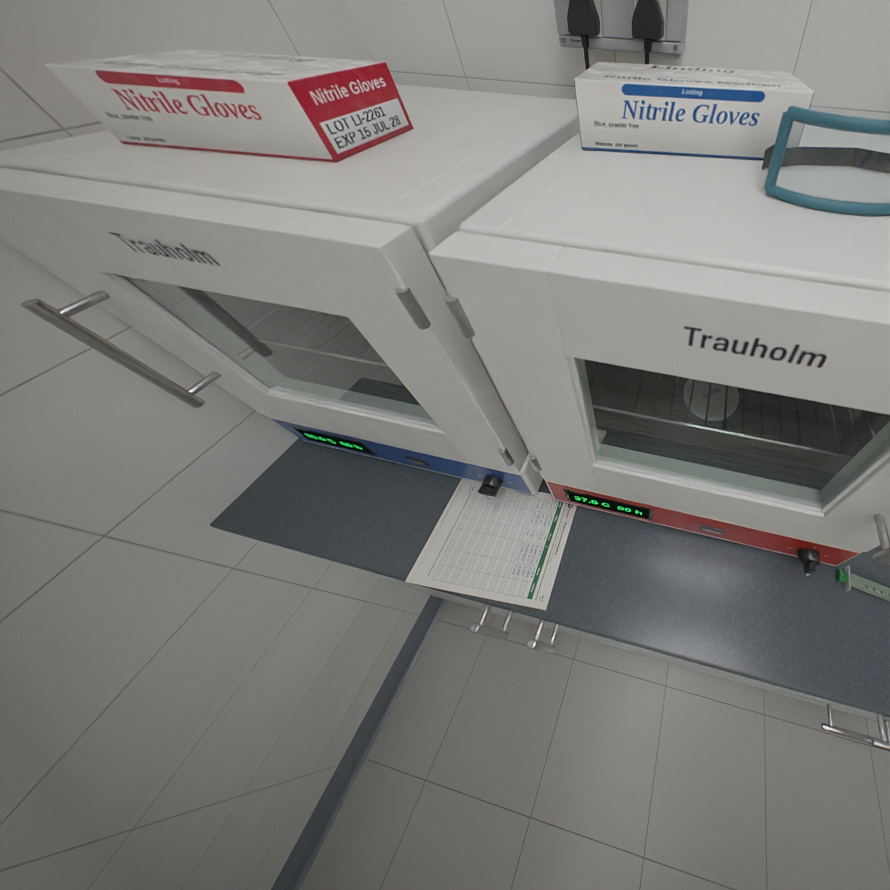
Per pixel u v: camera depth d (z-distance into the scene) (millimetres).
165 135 333
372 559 517
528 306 247
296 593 693
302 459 621
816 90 562
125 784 499
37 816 428
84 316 402
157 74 294
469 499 581
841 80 548
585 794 907
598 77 344
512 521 559
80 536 425
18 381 369
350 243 239
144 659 497
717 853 851
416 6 592
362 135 352
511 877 819
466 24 595
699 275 223
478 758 943
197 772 581
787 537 471
